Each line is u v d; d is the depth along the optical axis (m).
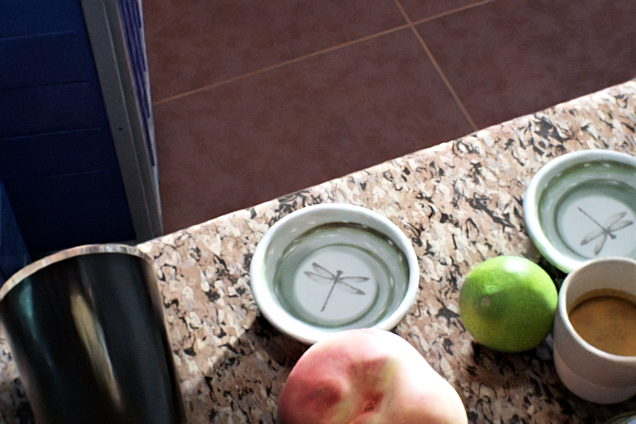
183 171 1.898
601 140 0.777
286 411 0.602
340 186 0.759
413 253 0.701
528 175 0.762
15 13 1.228
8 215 1.337
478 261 0.725
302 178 1.887
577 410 0.667
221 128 1.947
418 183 0.759
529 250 0.729
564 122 0.786
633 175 0.741
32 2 1.220
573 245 0.720
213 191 1.875
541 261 0.724
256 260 0.699
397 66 2.021
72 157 1.425
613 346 0.653
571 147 0.774
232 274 0.721
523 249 0.729
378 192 0.755
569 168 0.743
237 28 2.075
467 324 0.664
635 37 2.054
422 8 2.098
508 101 1.974
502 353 0.689
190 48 2.049
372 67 2.020
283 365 0.685
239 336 0.697
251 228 0.740
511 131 0.782
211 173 1.895
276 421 0.665
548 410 0.668
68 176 1.448
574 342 0.626
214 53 2.042
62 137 1.389
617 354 0.650
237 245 0.733
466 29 2.068
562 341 0.640
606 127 0.784
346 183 0.760
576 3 2.102
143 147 1.444
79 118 1.371
